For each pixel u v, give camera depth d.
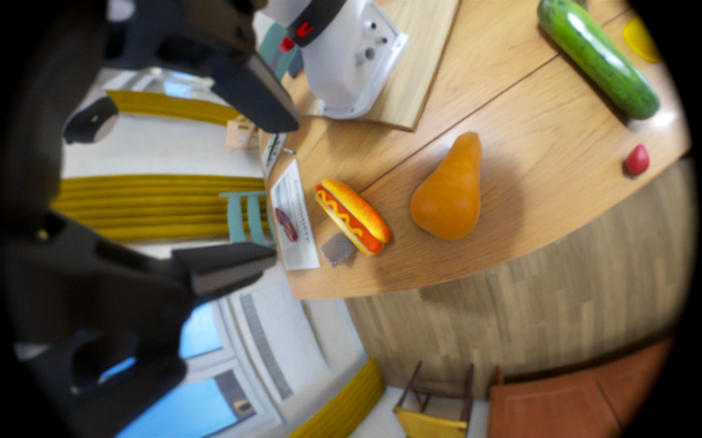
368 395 0.785
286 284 0.987
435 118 0.148
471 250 0.133
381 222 0.182
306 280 0.368
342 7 0.089
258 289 0.909
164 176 0.587
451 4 0.074
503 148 0.102
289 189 0.393
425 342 0.785
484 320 0.551
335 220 0.217
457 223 0.098
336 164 0.271
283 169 0.432
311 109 0.302
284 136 0.421
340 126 0.259
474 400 0.436
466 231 0.100
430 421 0.314
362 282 0.241
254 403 0.486
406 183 0.184
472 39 0.087
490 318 0.529
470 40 0.089
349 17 0.101
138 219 0.413
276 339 0.746
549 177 0.071
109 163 0.355
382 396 0.860
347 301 1.299
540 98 0.060
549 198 0.073
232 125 0.972
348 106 0.214
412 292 0.878
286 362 0.696
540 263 0.380
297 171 0.360
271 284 0.990
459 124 0.130
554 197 0.069
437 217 0.106
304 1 0.076
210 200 0.786
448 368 0.640
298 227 0.366
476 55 0.093
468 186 0.096
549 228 0.074
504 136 0.099
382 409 0.711
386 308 1.014
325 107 0.257
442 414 0.464
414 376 0.664
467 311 0.628
